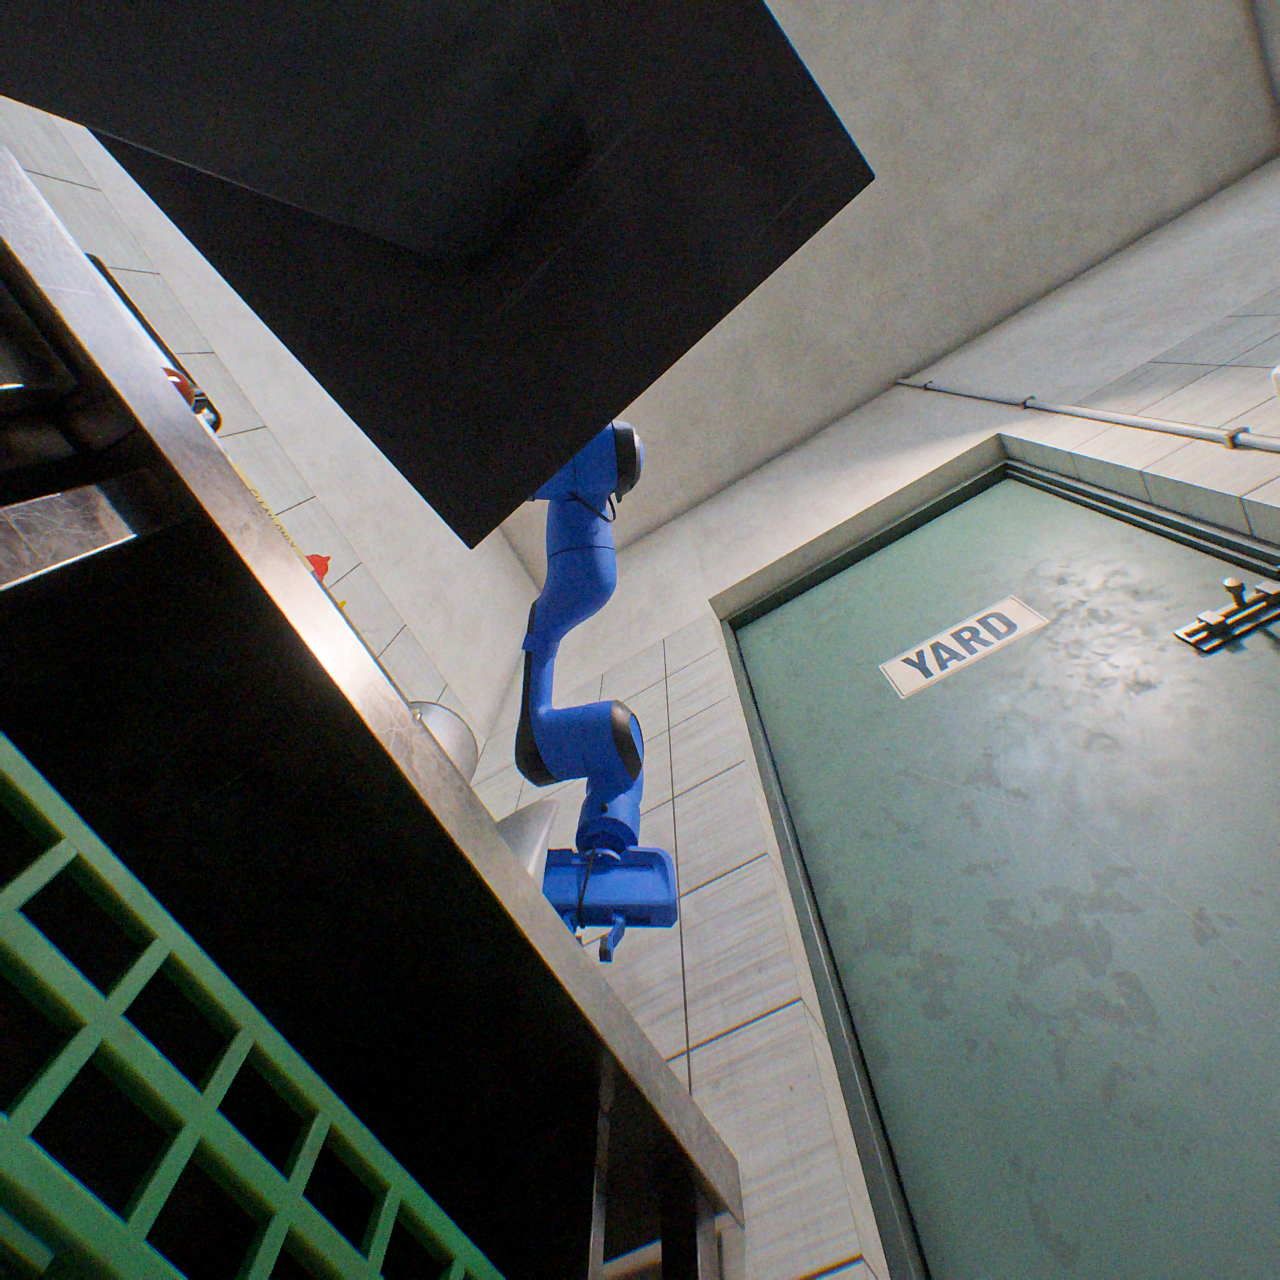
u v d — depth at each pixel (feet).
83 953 1.573
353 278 1.205
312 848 1.494
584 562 2.970
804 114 1.135
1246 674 2.727
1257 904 2.057
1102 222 7.677
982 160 7.504
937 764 3.219
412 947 1.569
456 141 0.729
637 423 8.294
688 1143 1.703
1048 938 2.300
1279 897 2.041
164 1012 1.622
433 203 0.817
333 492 5.419
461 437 1.282
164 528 1.227
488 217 1.017
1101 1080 1.909
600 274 1.203
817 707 4.123
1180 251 6.556
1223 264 5.667
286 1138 1.737
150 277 4.613
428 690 5.283
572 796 4.170
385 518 6.000
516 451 1.289
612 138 1.144
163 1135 1.734
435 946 1.568
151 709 1.400
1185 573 3.382
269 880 1.517
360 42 0.484
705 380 8.153
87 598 1.333
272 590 1.292
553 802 2.082
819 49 7.214
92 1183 1.781
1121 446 4.099
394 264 1.199
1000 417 5.522
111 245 4.404
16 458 1.119
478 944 1.566
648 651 5.435
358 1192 1.791
